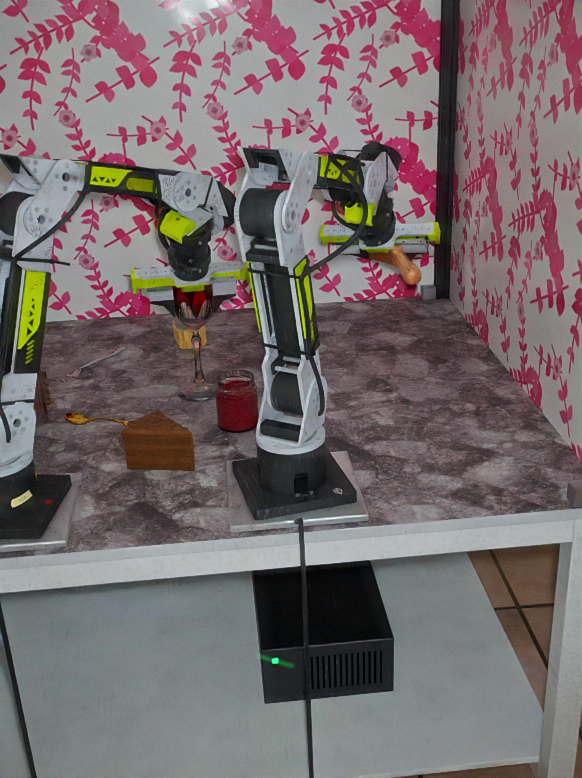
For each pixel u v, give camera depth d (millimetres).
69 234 1897
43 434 1470
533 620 2123
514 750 1473
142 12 1739
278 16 1766
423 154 1902
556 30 1297
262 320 1169
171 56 1776
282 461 1202
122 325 1929
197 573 1203
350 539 1204
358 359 1707
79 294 1951
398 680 1629
